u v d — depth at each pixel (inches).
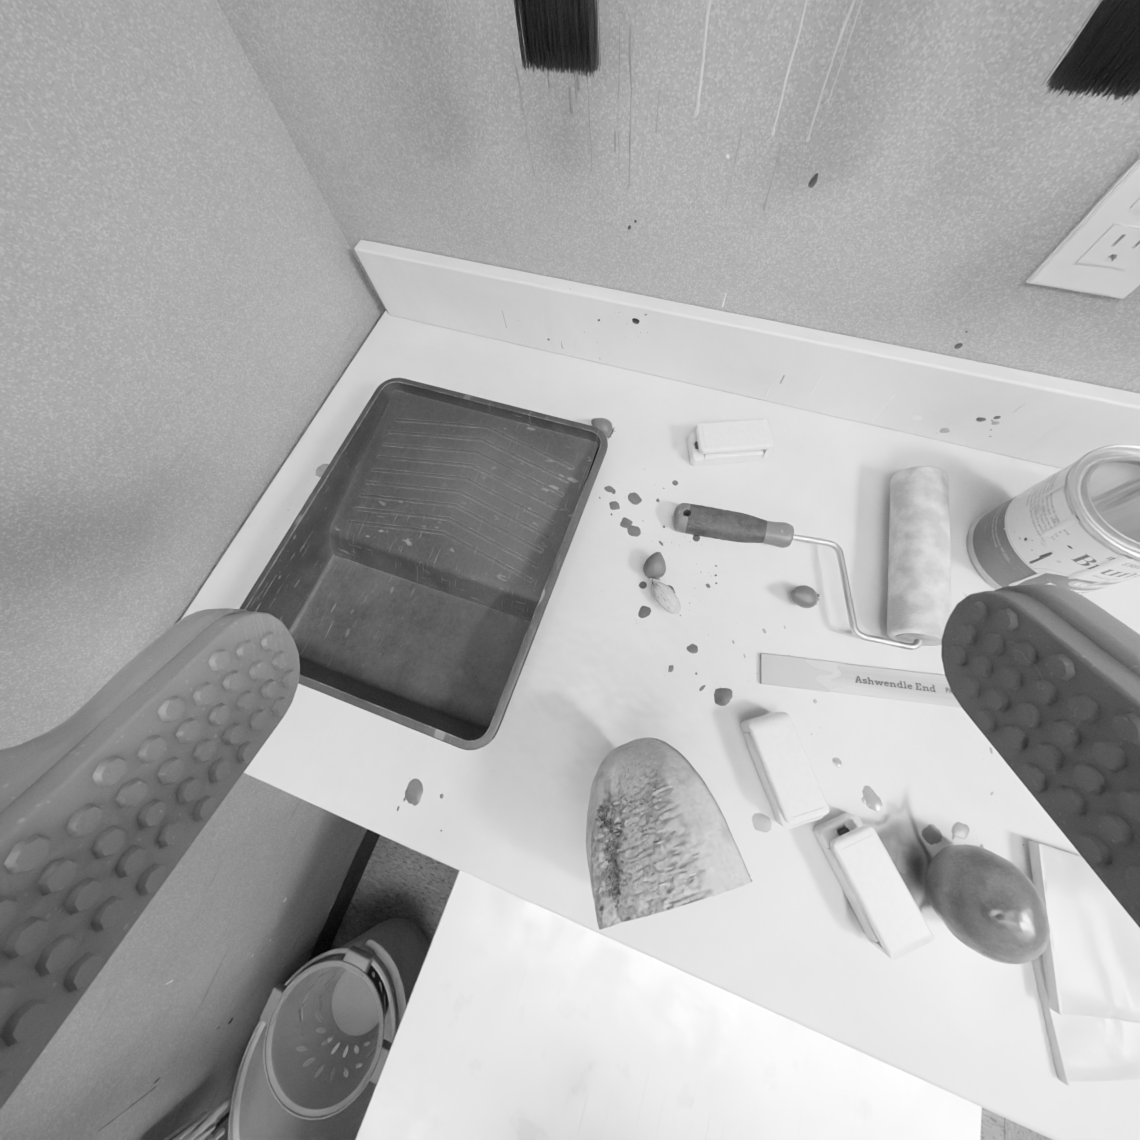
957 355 18.12
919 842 15.63
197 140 16.29
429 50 14.92
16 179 12.70
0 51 11.84
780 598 18.97
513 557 18.92
